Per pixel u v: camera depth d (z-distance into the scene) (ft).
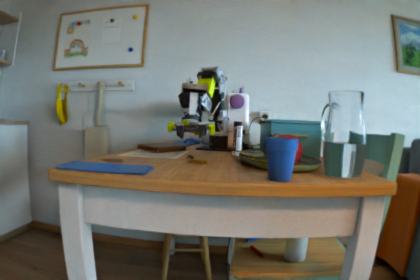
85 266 2.121
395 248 4.460
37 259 4.948
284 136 2.517
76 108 6.474
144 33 6.232
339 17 5.895
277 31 6.037
